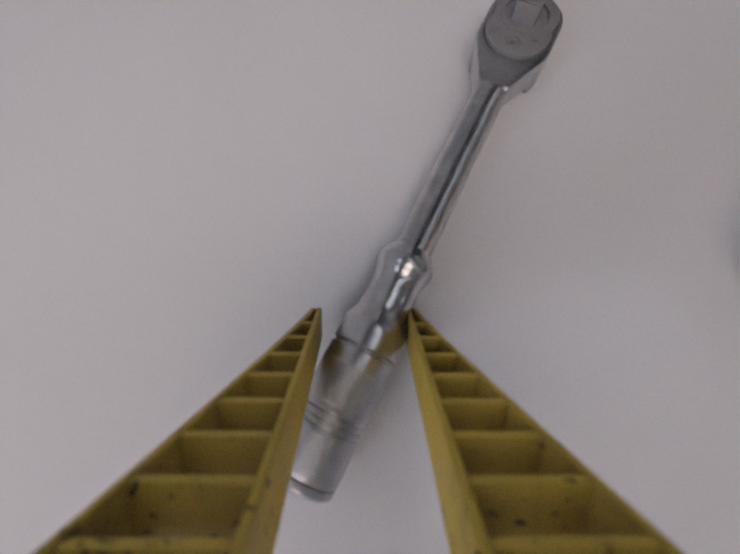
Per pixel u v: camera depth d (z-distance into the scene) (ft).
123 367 0.537
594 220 0.587
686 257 0.566
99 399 0.525
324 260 0.578
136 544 0.183
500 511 0.230
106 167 0.637
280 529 0.473
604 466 0.485
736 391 0.508
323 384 0.444
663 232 0.579
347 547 0.466
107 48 0.716
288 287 0.567
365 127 0.648
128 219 0.607
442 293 0.558
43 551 0.178
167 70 0.696
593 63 0.678
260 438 0.262
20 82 0.697
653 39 0.691
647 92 0.656
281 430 0.268
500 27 0.610
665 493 0.475
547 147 0.628
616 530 0.212
